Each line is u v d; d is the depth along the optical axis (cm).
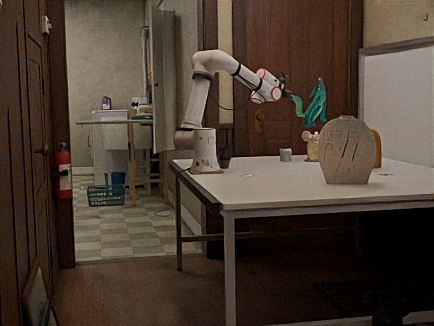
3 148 177.1
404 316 223.2
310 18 411.6
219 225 412.0
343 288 343.3
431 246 340.8
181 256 383.7
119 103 881.7
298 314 304.9
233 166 337.6
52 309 243.3
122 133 667.6
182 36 520.0
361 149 259.4
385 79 366.3
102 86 874.0
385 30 387.9
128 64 878.2
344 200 228.5
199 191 255.0
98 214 578.9
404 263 371.8
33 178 257.7
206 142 306.2
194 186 267.5
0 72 177.1
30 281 220.1
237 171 314.6
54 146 383.7
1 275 164.7
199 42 410.0
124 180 697.8
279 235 394.9
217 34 397.3
